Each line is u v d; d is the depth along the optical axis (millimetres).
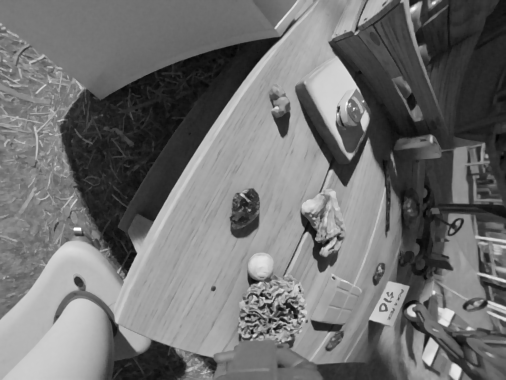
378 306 369
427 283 2247
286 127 262
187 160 701
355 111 269
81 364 265
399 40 240
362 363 1681
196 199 211
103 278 526
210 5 252
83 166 726
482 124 1680
